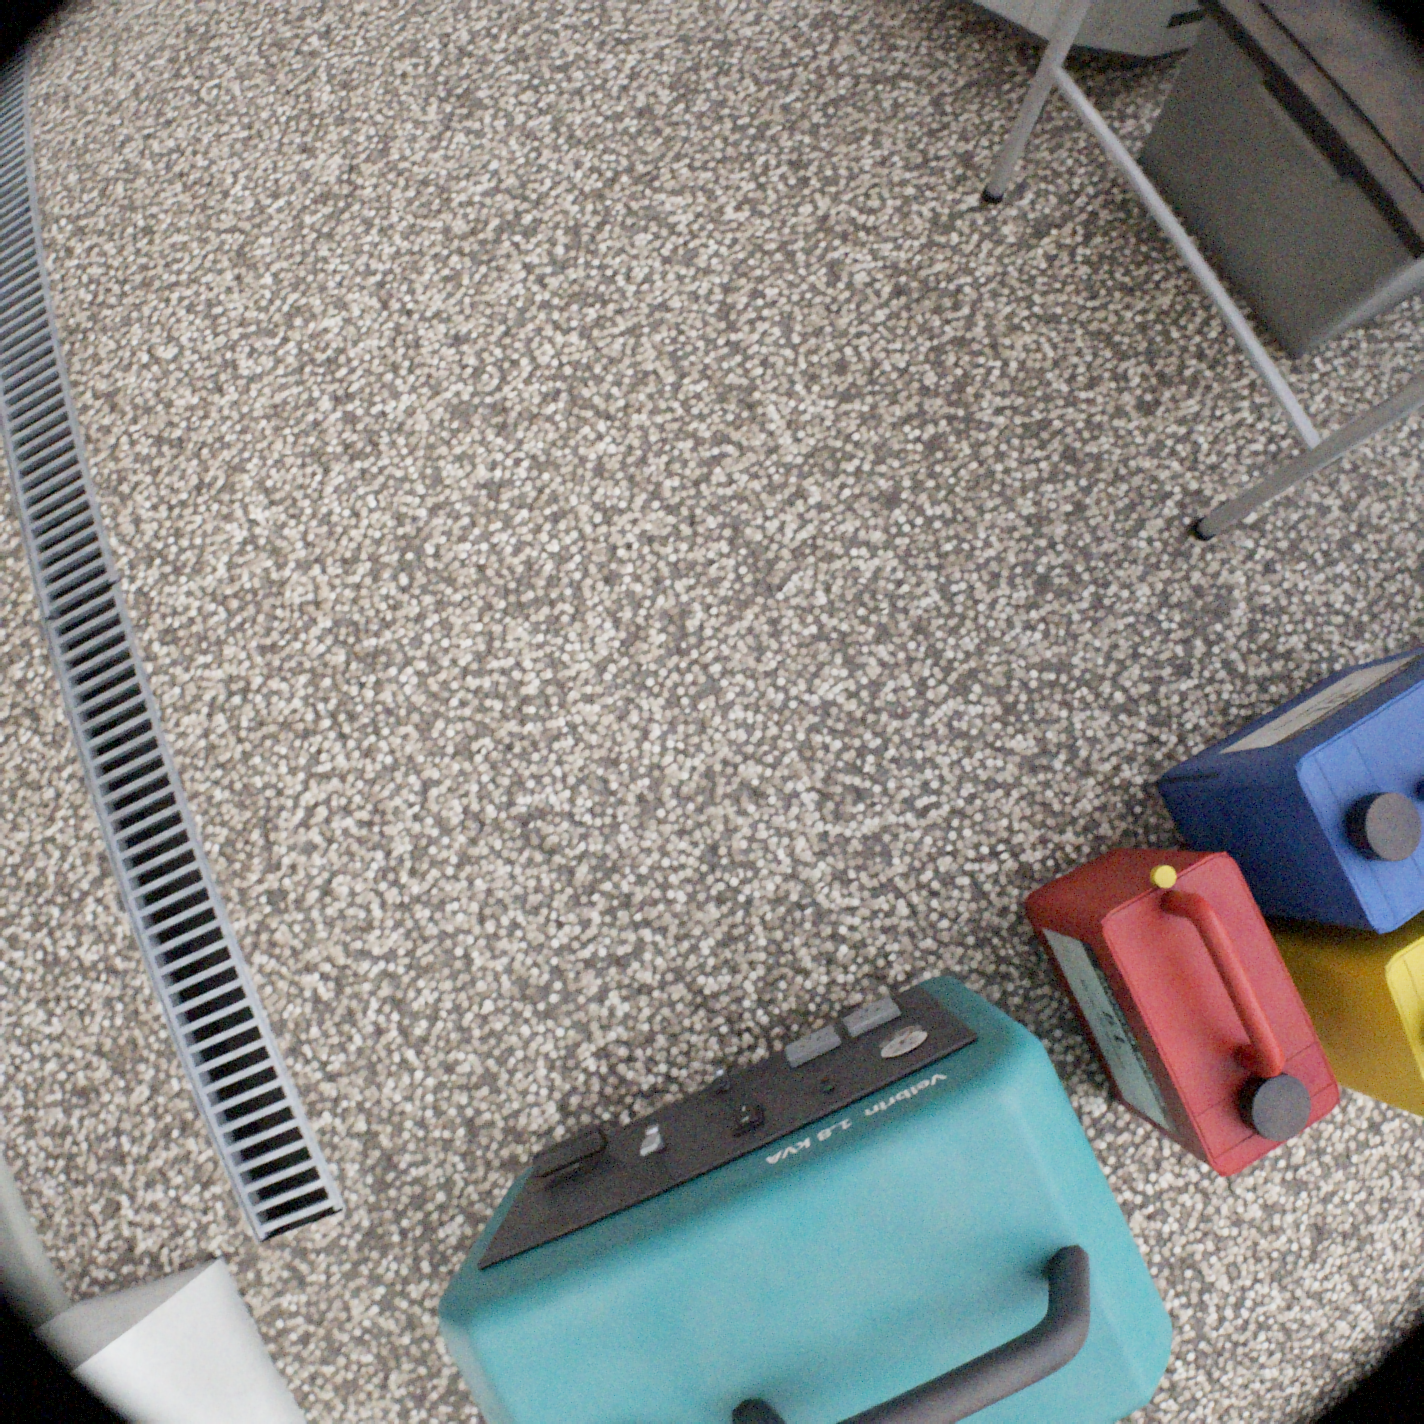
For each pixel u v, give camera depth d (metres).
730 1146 0.608
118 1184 0.838
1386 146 0.730
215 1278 0.798
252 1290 0.818
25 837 0.906
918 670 0.925
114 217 1.051
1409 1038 0.614
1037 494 0.958
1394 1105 0.658
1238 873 0.689
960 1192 0.517
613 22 1.088
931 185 1.032
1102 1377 0.492
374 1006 0.872
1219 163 0.913
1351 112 0.737
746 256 1.016
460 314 1.009
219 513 0.970
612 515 0.961
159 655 0.941
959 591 0.940
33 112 1.099
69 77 1.109
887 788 0.904
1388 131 0.729
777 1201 0.522
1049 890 0.846
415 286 1.017
